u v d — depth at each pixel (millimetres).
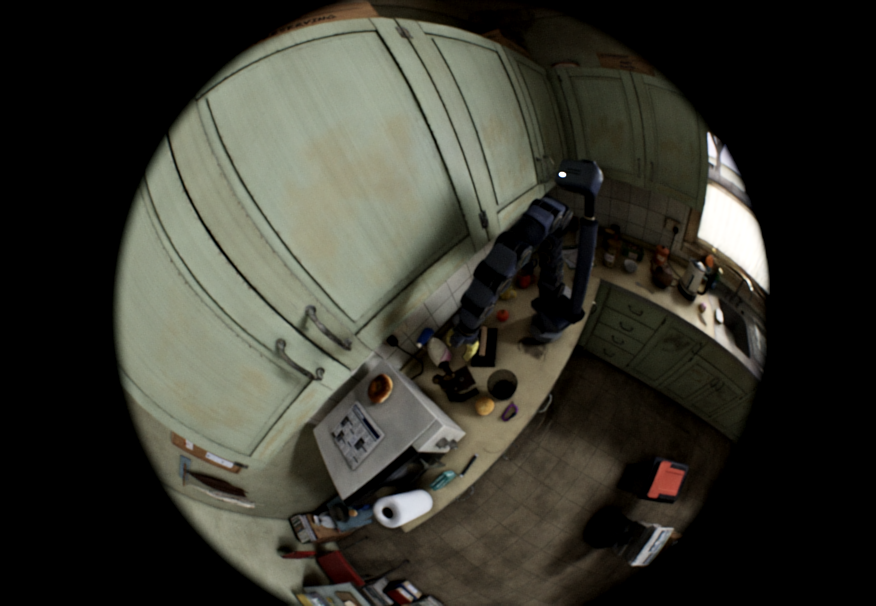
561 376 1383
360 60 89
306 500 742
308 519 670
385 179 251
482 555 571
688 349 440
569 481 801
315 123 134
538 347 766
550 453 1022
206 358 132
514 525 712
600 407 1056
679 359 523
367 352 361
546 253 476
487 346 867
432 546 715
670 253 613
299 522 587
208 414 129
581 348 1449
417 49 109
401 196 283
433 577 443
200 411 113
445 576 444
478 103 262
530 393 656
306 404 296
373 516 992
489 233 469
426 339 725
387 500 363
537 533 590
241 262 154
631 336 852
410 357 919
